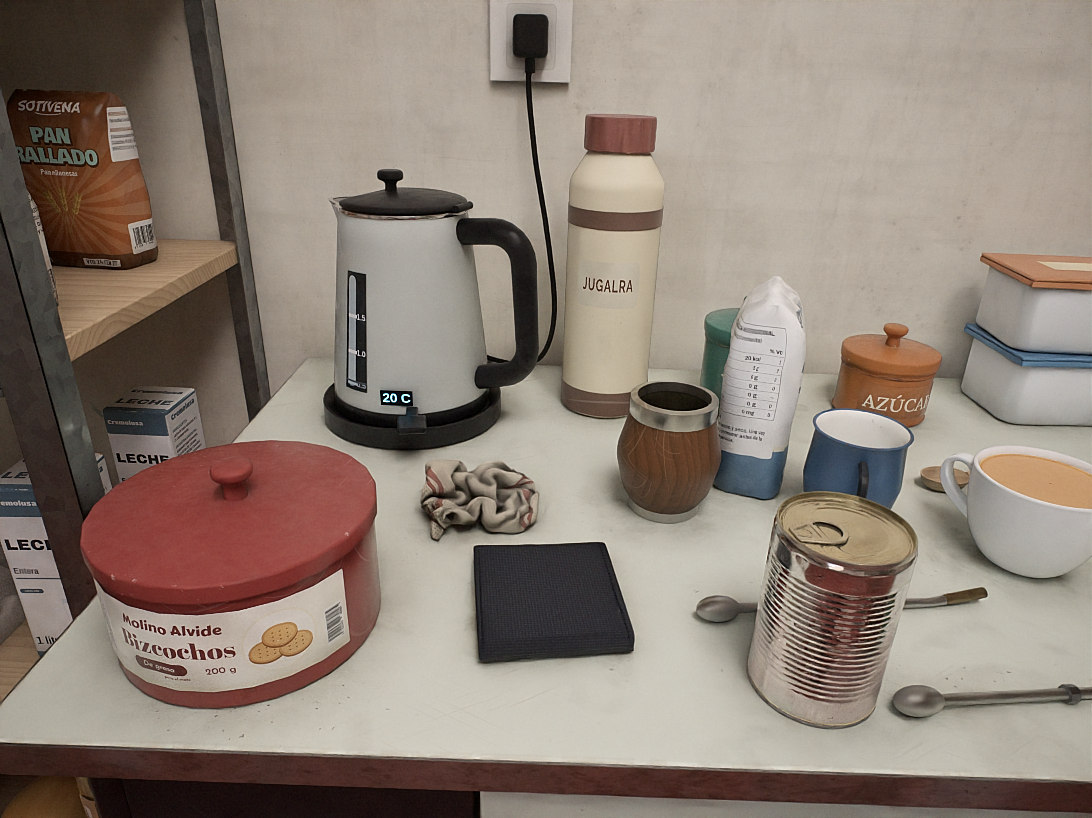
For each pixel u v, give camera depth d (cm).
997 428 78.3
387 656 45.7
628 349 74.7
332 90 80.3
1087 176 82.5
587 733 40.8
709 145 81.9
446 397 70.4
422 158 83.0
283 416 76.3
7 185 48.4
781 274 87.7
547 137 81.9
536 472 67.1
